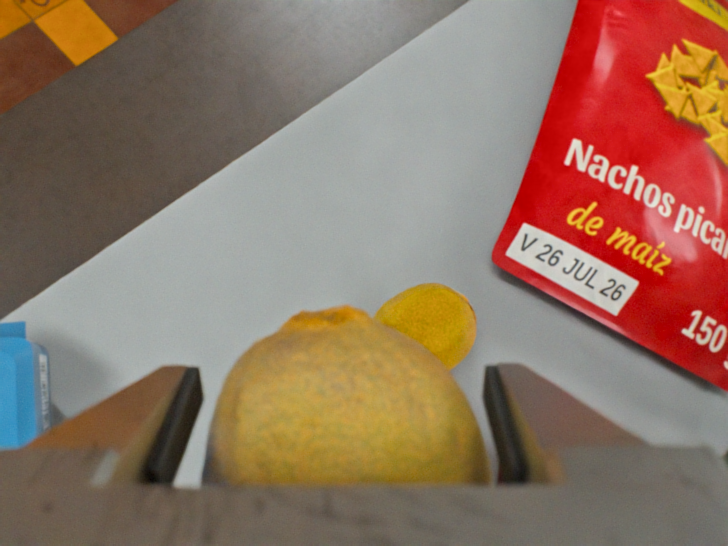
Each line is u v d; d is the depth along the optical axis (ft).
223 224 1.023
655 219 1.198
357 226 1.121
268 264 1.042
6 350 0.704
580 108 1.197
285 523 0.188
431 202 1.194
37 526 0.189
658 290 1.207
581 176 1.163
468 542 0.181
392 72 1.210
